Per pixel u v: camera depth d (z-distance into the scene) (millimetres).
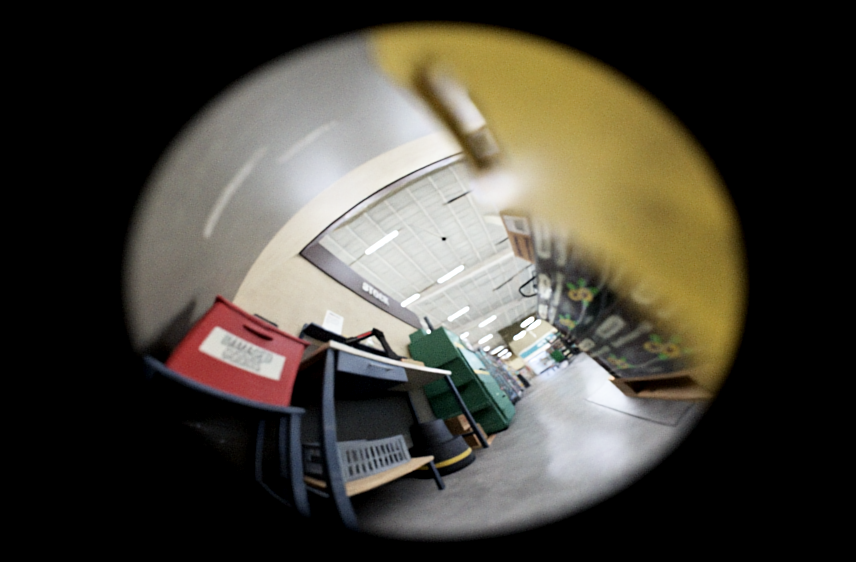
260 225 300
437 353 1843
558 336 4327
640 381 204
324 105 79
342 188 612
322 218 946
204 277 171
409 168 1124
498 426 854
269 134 71
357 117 151
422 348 2015
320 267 1722
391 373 685
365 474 166
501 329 15907
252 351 254
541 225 77
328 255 2122
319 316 1208
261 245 424
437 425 664
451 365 1623
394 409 965
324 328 953
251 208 198
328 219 1163
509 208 100
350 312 1695
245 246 306
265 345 309
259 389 193
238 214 171
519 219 475
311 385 482
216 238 150
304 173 253
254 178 131
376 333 1118
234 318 256
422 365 1200
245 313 299
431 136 477
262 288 802
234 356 192
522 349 12986
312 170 267
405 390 1203
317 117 98
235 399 108
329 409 297
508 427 840
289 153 144
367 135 249
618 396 283
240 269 382
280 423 273
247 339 263
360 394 694
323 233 1599
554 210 57
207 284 198
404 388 1146
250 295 671
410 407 1064
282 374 291
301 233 849
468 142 86
